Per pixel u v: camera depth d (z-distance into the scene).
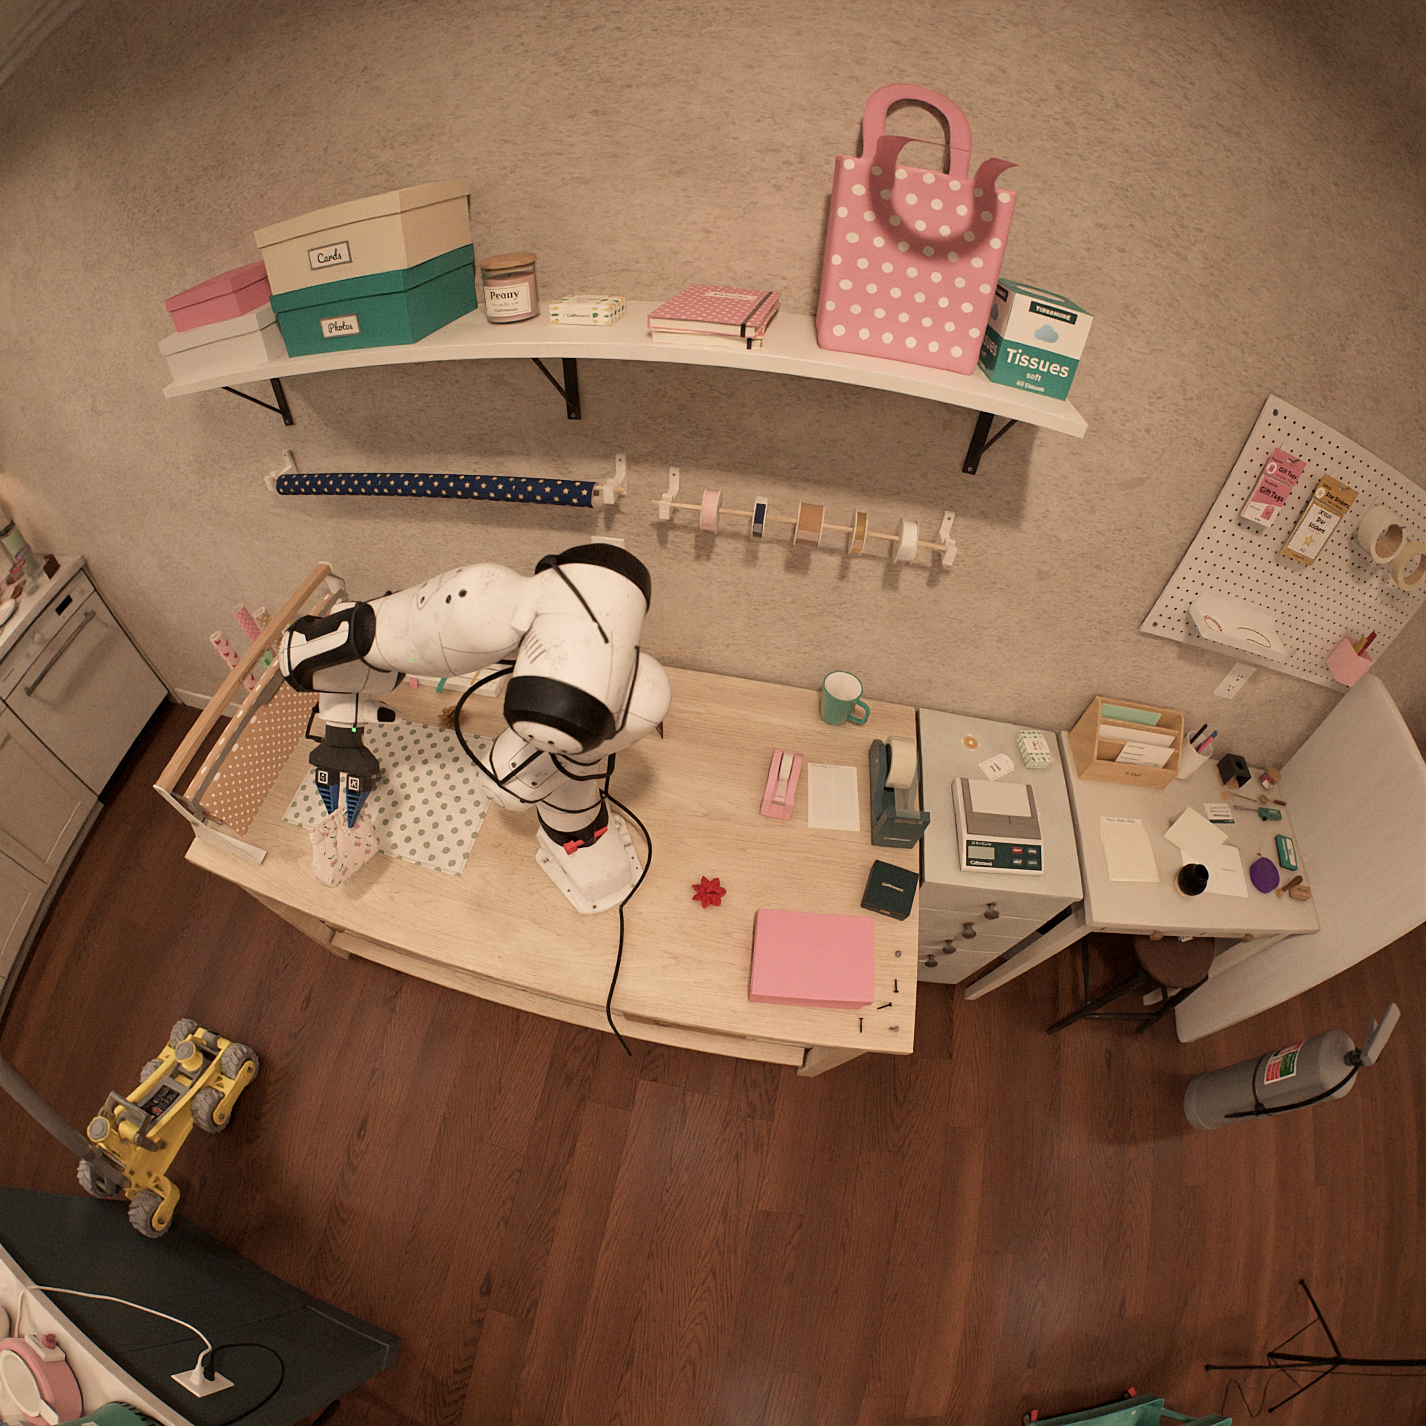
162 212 0.639
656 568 1.236
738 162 0.621
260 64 0.448
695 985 0.975
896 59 0.460
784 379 0.879
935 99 0.488
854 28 0.436
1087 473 0.868
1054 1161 1.280
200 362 0.719
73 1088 1.126
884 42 0.444
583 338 0.673
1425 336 0.401
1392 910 0.727
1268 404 0.634
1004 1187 1.250
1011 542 1.015
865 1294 1.086
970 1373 0.890
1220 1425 0.384
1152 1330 0.852
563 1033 1.551
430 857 1.099
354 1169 1.224
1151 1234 1.069
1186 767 1.214
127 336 0.860
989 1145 1.336
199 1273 0.747
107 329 0.837
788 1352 0.986
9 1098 0.994
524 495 1.028
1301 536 0.744
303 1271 0.991
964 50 0.425
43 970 1.356
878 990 0.970
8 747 1.305
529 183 0.670
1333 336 0.508
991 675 1.278
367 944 1.525
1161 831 1.156
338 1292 0.975
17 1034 1.162
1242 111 0.330
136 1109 0.924
